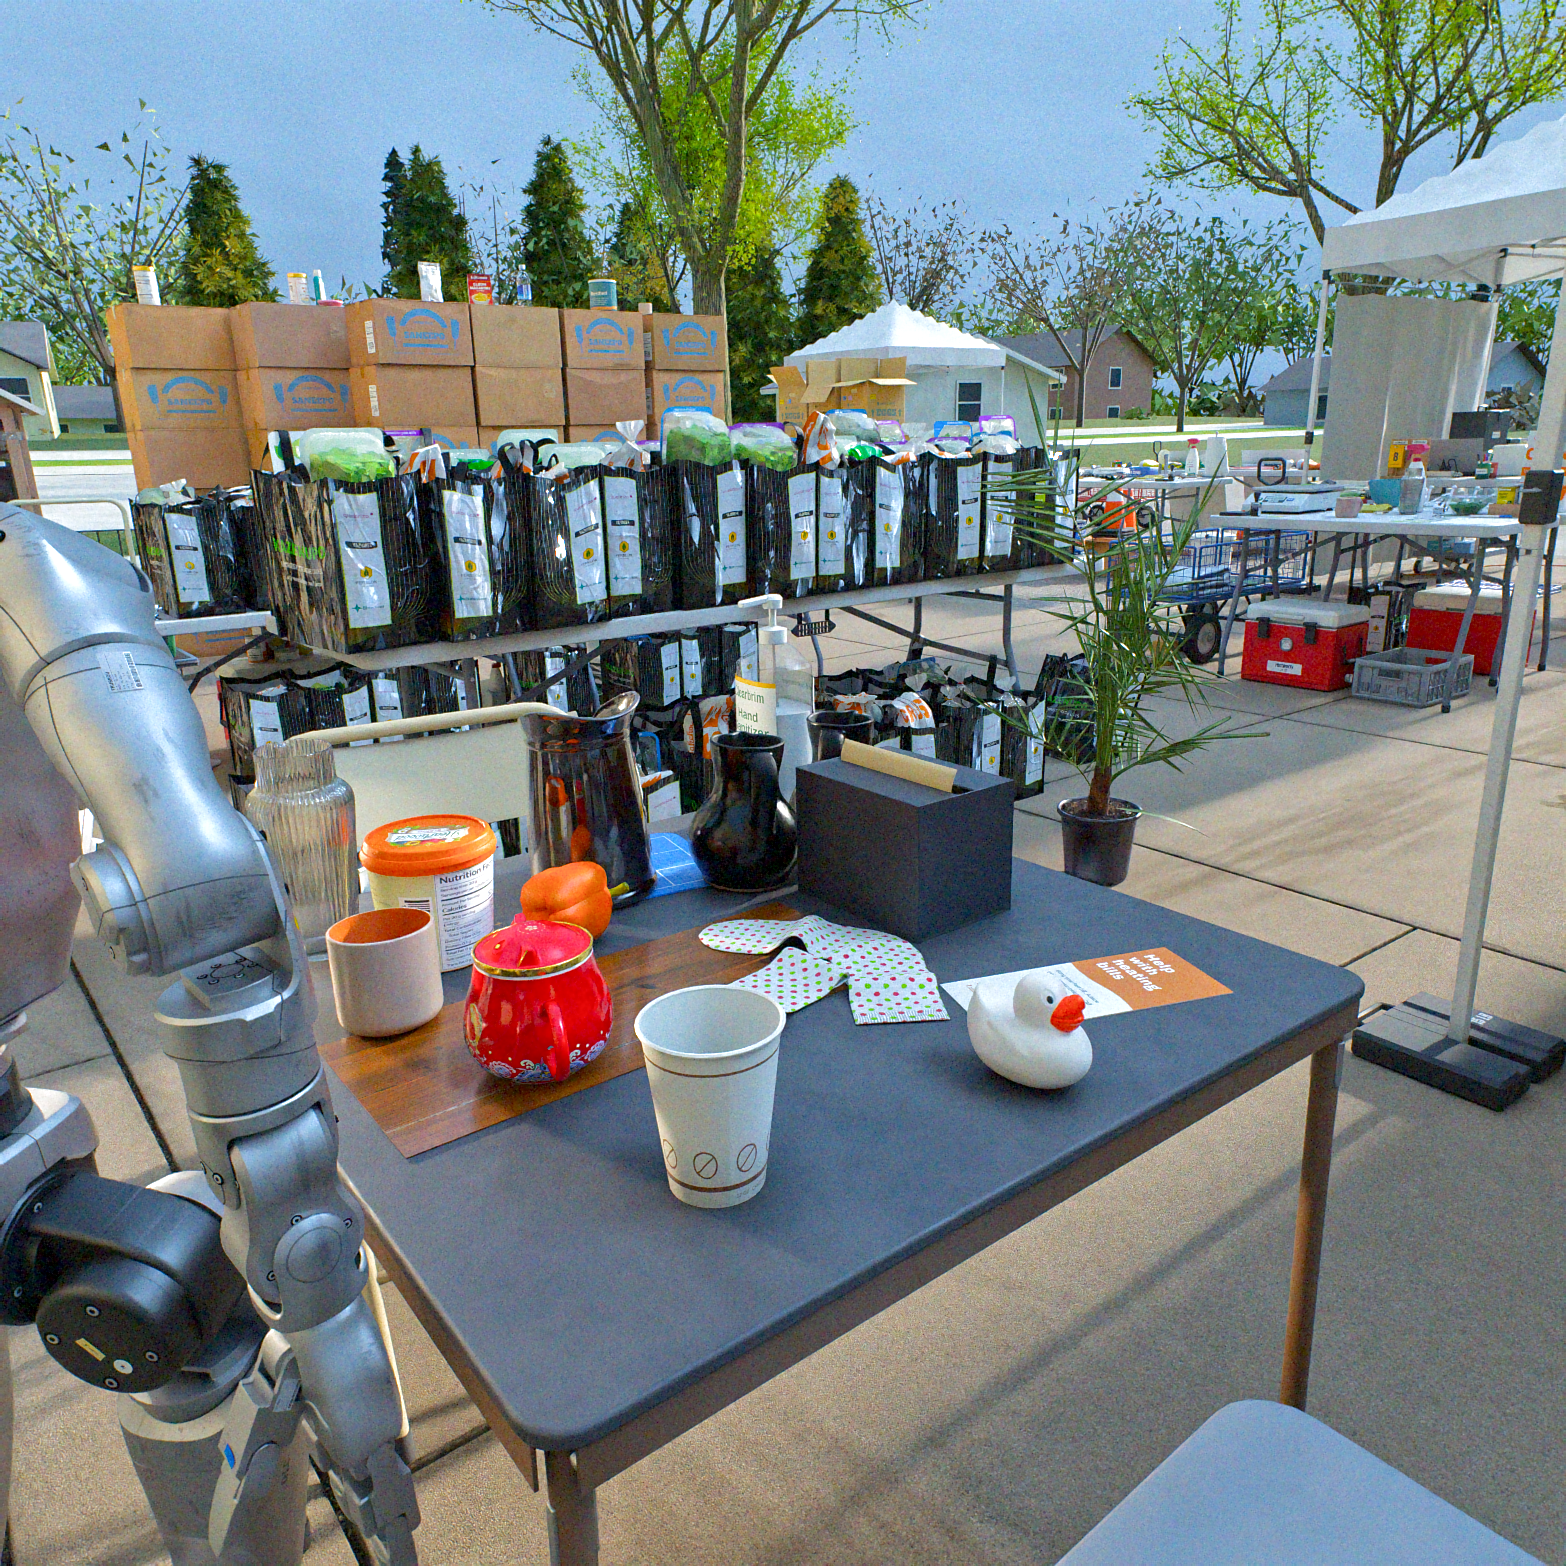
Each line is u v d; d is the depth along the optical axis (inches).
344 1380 23.61
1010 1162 29.64
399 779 65.33
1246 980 39.00
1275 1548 31.66
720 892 47.42
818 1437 56.54
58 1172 28.92
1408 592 228.70
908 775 43.92
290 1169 22.40
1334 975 39.25
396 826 42.28
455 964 40.92
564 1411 22.52
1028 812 146.71
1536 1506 52.85
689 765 124.30
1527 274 354.19
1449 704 189.63
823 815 45.18
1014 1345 61.81
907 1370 60.33
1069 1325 63.10
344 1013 36.24
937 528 132.99
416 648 100.00
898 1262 26.79
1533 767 159.92
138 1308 27.05
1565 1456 55.29
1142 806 147.50
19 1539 53.08
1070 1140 30.50
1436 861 127.24
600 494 107.04
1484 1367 60.23
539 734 44.01
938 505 132.41
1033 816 144.67
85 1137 29.58
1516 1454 55.37
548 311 259.48
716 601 117.54
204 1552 31.81
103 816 20.92
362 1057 35.38
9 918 25.70
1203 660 232.53
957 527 134.30
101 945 114.06
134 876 20.24
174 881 20.25
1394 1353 61.10
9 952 26.23
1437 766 161.40
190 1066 21.52
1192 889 120.99
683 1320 24.68
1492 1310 63.95
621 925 44.46
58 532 23.13
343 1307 23.59
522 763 68.51
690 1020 29.70
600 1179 29.36
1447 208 280.34
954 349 697.37
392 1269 28.15
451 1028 36.95
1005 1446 55.87
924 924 42.26
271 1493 31.86
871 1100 32.48
